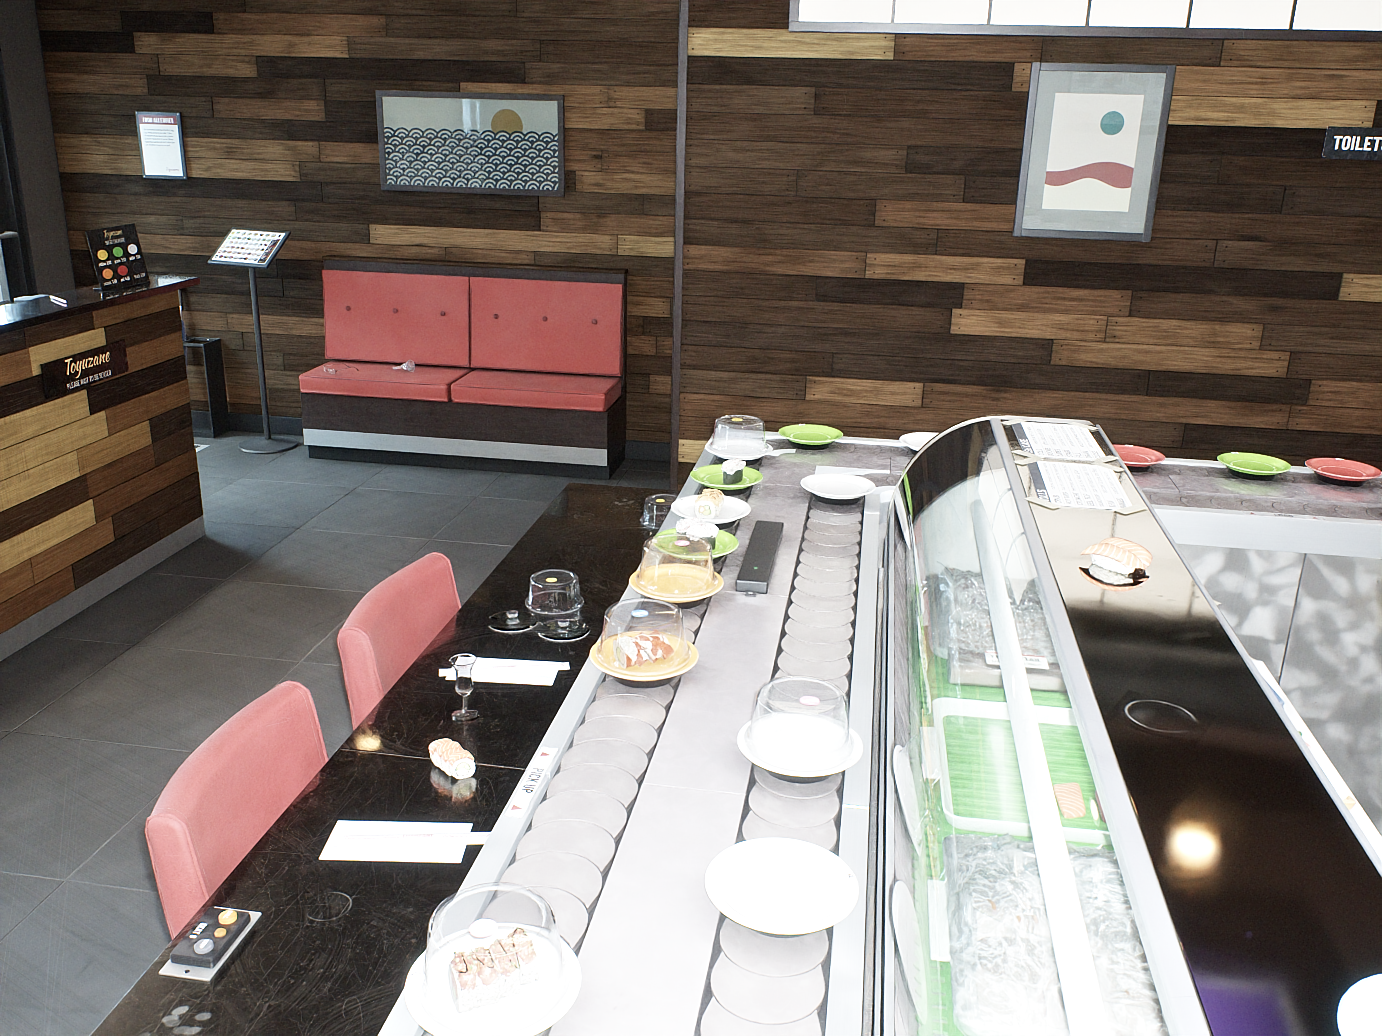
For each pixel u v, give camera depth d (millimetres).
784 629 1804
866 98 4476
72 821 3088
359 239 6212
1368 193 4306
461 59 5839
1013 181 4485
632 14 5646
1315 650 2435
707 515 2210
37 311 3903
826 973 1102
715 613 1841
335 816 1873
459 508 5513
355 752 2056
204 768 1802
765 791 1374
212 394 6469
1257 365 4555
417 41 5845
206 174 6237
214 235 6333
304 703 2054
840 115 4519
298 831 1832
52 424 4068
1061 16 4235
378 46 5883
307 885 1708
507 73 5830
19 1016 2438
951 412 4802
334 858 1769
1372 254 4366
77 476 4216
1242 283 4470
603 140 5857
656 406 6239
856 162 4557
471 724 2158
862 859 1248
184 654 4017
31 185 6165
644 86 5752
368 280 6160
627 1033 1007
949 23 4300
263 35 5959
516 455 5973
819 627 1811
